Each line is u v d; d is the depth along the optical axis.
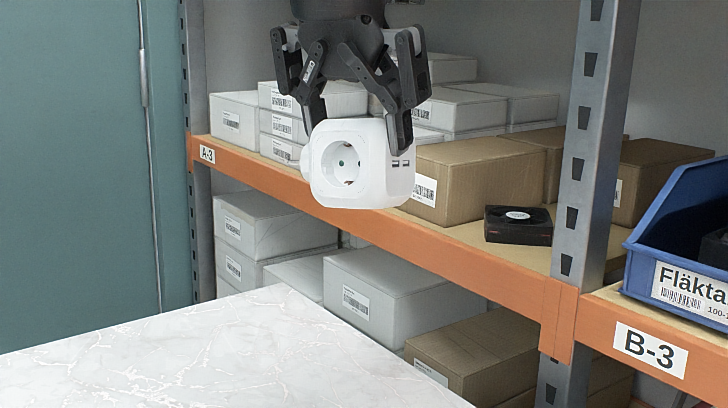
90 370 0.765
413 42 0.499
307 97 0.576
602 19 0.606
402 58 0.502
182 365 0.780
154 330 0.860
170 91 1.445
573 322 0.681
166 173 1.485
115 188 1.464
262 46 1.587
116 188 1.465
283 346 0.828
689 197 0.689
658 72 1.092
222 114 1.346
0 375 0.751
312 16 0.501
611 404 1.145
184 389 0.732
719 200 0.732
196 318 0.895
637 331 0.624
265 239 1.327
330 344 0.835
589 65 0.624
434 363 0.924
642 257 0.641
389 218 0.902
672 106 1.082
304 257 1.356
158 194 1.488
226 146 1.313
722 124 1.024
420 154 0.890
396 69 0.542
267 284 1.301
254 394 0.726
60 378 0.748
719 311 0.589
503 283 0.752
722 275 0.575
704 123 1.045
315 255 1.369
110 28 1.376
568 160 0.659
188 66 1.368
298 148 1.125
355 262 1.094
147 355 0.800
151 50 1.399
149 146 1.486
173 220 1.523
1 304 1.382
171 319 0.891
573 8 1.200
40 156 1.356
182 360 0.791
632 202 0.867
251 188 1.664
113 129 1.430
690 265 0.597
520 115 1.100
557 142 0.989
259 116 1.222
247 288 1.372
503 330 1.007
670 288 0.622
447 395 0.732
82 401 0.706
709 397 0.578
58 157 1.377
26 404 0.699
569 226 0.670
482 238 0.830
